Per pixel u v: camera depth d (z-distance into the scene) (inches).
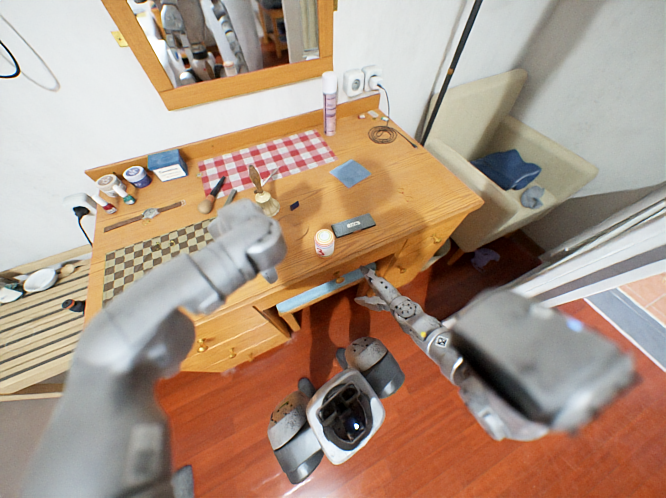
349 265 25.31
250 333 29.61
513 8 35.00
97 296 21.34
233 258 8.59
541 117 44.83
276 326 33.78
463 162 40.51
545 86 42.63
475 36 35.96
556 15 38.15
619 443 37.17
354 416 14.19
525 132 45.60
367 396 15.42
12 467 27.74
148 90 24.56
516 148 47.80
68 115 23.50
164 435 5.87
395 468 36.06
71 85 21.96
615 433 37.83
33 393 30.24
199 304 7.89
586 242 42.61
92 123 24.77
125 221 25.90
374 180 28.85
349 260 22.93
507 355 4.97
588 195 42.80
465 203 26.49
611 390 4.58
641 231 13.33
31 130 23.24
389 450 37.20
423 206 26.38
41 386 31.34
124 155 28.40
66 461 4.67
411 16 29.79
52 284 32.10
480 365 5.85
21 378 26.61
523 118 47.58
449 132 44.69
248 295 21.08
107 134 26.05
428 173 29.33
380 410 15.80
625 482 34.81
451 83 41.28
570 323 5.47
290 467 16.16
